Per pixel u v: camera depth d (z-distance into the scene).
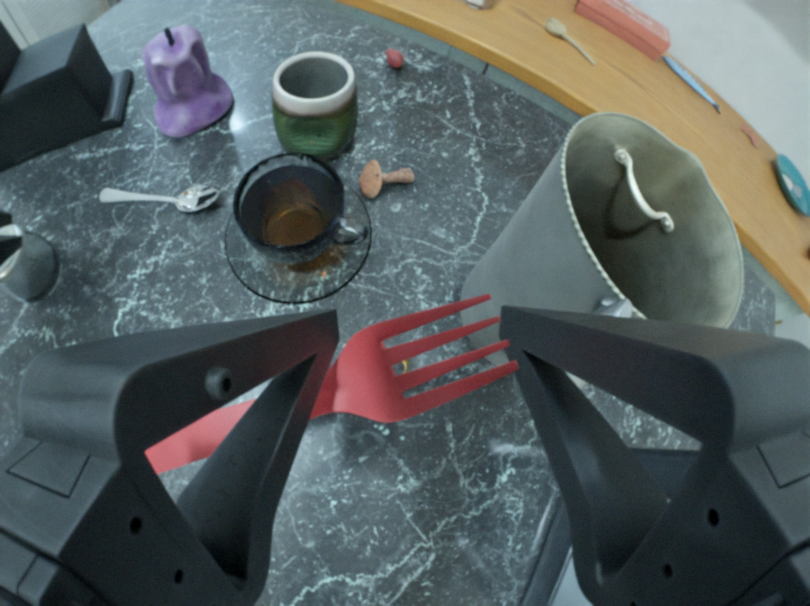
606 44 0.546
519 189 0.410
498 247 0.259
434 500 0.303
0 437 0.235
